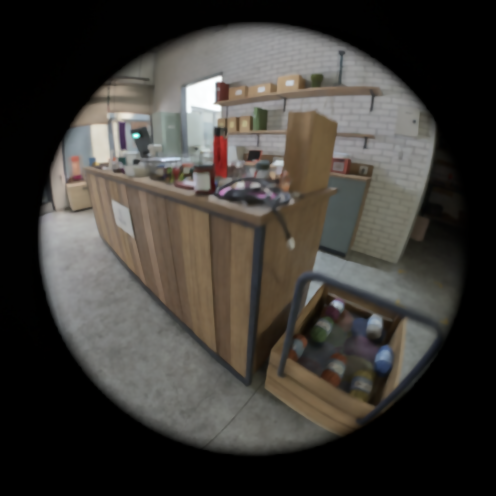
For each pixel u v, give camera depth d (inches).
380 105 66.07
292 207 22.79
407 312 11.79
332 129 30.42
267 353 35.96
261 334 29.89
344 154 75.92
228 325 29.92
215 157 32.18
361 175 78.87
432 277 71.56
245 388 33.98
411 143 63.83
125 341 40.44
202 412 29.31
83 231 93.64
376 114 68.13
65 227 97.10
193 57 115.35
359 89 62.89
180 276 35.77
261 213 18.17
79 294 51.83
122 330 43.06
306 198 25.83
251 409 30.49
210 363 38.23
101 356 35.75
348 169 76.14
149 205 35.24
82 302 49.14
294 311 18.24
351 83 69.45
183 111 140.18
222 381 34.94
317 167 30.12
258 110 91.96
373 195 78.78
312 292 61.55
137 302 52.30
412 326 48.23
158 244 37.88
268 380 28.71
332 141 31.79
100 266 66.43
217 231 24.31
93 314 45.99
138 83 141.19
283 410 30.48
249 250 21.52
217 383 34.48
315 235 36.75
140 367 35.43
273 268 25.73
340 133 73.89
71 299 49.29
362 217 84.49
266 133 96.67
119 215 49.75
